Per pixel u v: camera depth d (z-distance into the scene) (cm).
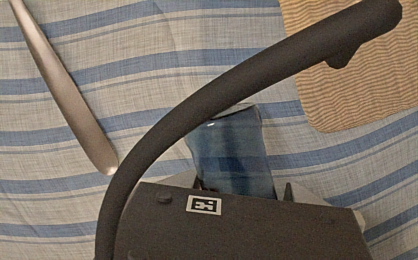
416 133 23.8
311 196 20.6
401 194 24.4
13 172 23.2
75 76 22.5
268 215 15.3
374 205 24.4
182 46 22.6
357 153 23.9
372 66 22.4
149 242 12.8
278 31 22.6
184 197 15.9
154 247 12.5
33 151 23.1
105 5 22.0
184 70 22.8
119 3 22.0
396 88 22.6
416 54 22.3
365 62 22.3
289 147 23.6
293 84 23.1
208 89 5.4
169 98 23.0
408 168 24.1
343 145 23.8
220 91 5.3
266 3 22.4
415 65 22.4
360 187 24.2
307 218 15.3
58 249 24.0
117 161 23.1
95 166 23.1
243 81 5.1
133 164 6.7
